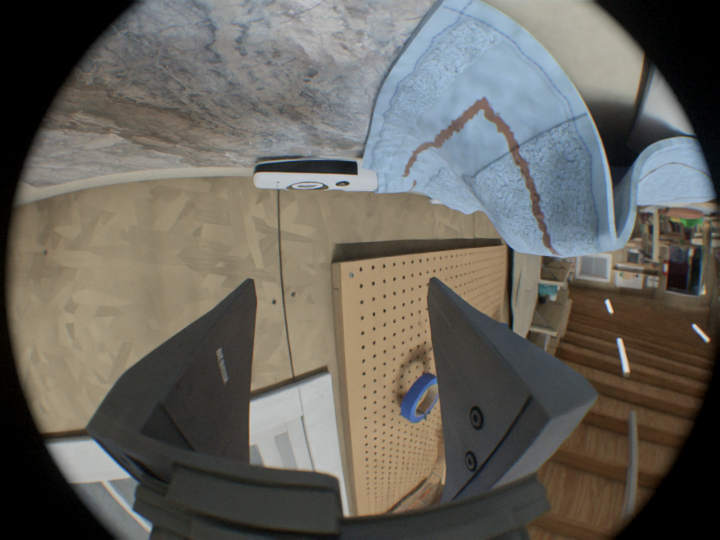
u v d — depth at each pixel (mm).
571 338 2910
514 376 52
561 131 67
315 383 373
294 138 176
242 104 109
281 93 105
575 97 51
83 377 147
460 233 649
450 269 581
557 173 79
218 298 277
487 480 55
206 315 72
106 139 83
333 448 413
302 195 339
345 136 181
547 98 62
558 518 634
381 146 193
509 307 1075
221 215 268
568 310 2974
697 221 352
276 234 321
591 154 60
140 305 209
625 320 3213
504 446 52
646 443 837
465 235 671
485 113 88
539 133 76
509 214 111
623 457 872
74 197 131
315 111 133
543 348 1323
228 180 266
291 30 58
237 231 284
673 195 133
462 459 71
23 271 82
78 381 140
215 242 267
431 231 554
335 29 60
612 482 726
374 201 430
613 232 57
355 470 445
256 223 300
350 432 421
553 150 76
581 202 70
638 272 4001
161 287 226
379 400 463
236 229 283
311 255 361
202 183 244
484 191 121
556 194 83
